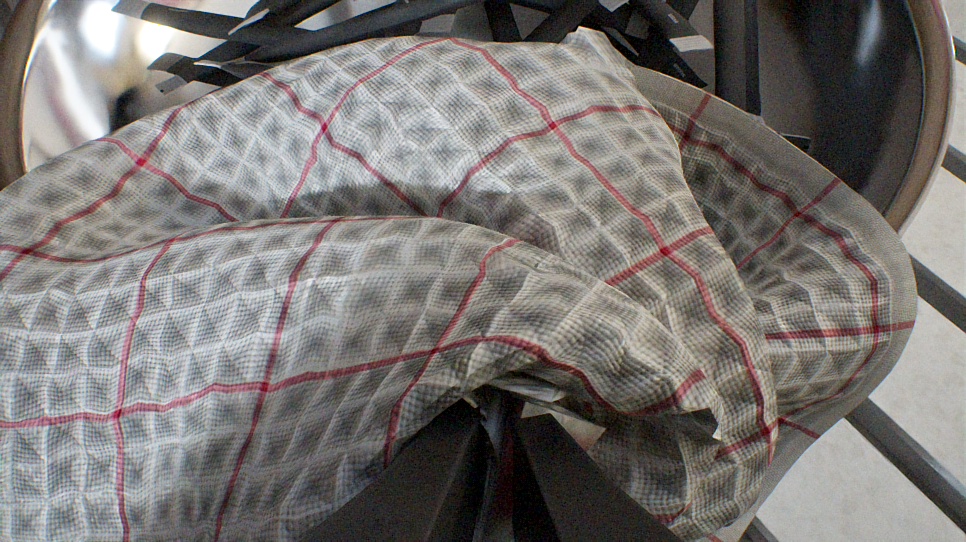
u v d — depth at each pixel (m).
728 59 0.223
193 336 0.135
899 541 0.176
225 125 0.180
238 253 0.141
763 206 0.183
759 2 0.263
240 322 0.131
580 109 0.160
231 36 0.223
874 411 0.195
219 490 0.118
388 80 0.166
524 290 0.109
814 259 0.159
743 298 0.136
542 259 0.124
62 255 0.160
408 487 0.086
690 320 0.133
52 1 0.222
